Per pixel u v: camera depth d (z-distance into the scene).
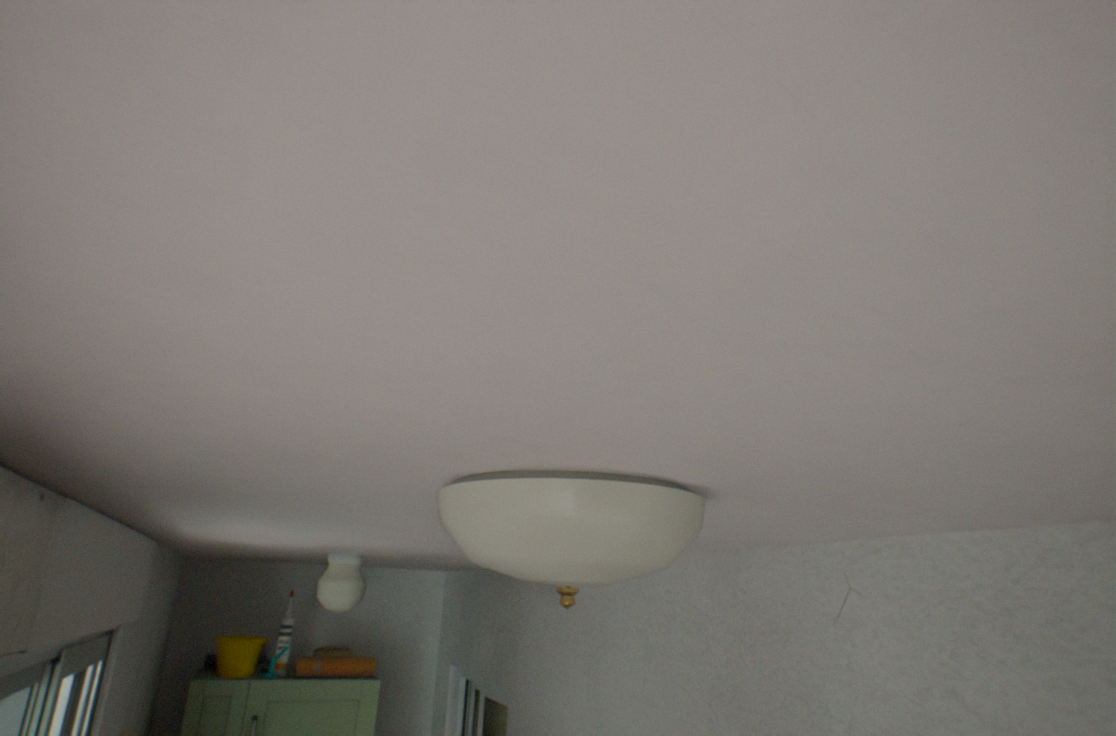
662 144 0.178
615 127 0.172
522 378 0.372
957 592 0.940
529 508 0.614
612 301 0.272
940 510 0.767
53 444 0.612
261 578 3.147
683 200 0.202
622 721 1.682
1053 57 0.146
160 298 0.288
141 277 0.269
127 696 2.045
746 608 1.330
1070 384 0.344
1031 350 0.303
